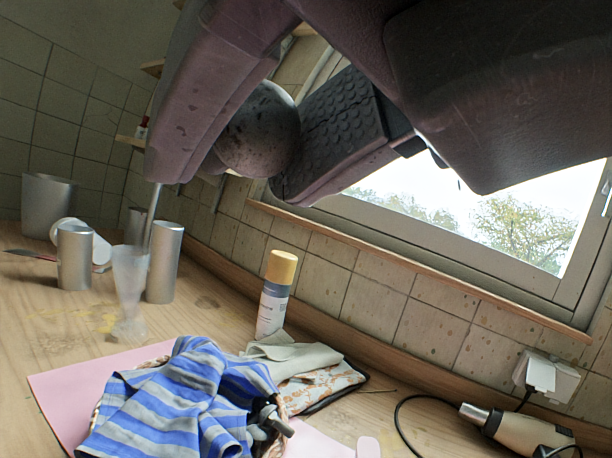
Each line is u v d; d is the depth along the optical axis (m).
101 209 0.519
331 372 0.438
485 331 0.559
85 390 0.107
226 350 0.351
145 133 0.339
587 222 0.540
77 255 0.163
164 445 0.114
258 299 0.567
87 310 0.171
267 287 0.391
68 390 0.091
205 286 0.491
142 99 0.488
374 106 0.056
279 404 0.265
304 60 0.488
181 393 0.162
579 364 0.554
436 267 0.577
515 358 0.562
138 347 0.211
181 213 0.583
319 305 0.580
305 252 0.566
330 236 0.524
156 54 0.428
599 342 0.543
